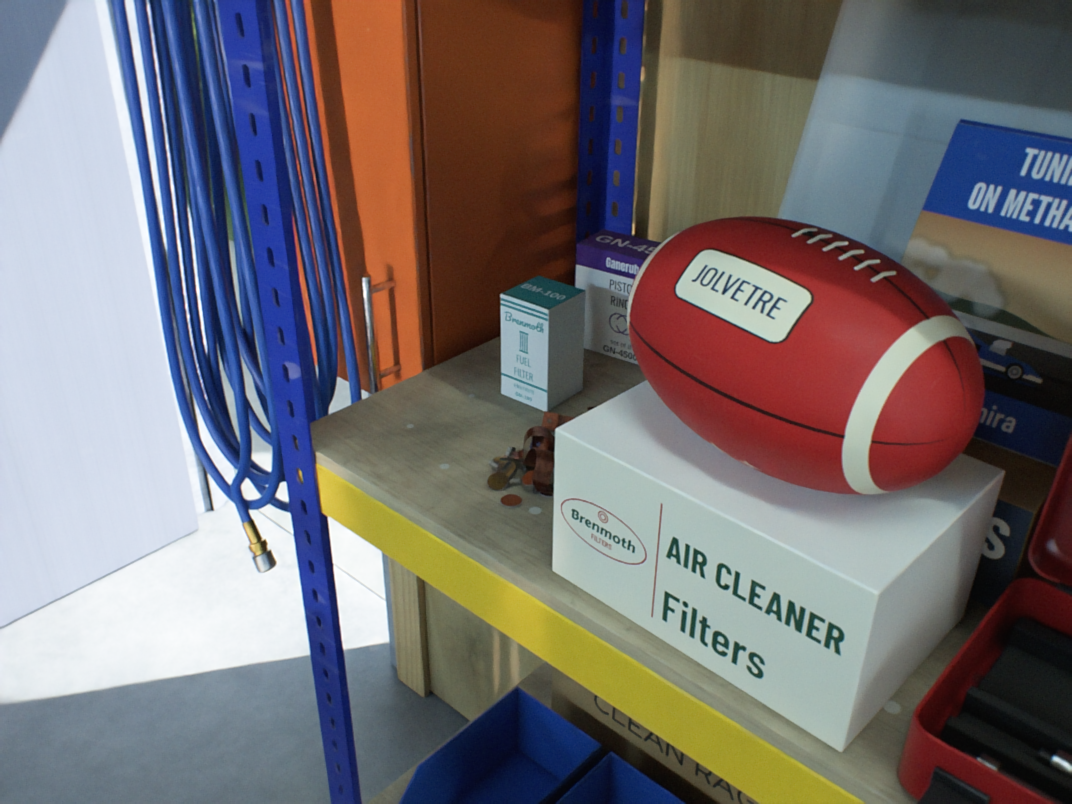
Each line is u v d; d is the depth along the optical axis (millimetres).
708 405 656
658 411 786
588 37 1158
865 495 688
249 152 862
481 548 857
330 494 999
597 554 779
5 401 2164
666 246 718
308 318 1301
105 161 2147
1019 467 792
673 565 721
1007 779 580
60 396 2255
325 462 984
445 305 1155
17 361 2154
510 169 1158
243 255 1061
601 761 1258
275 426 1159
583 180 1242
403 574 2033
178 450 2542
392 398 1082
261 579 2511
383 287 1130
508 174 1158
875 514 669
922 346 586
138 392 2399
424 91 1022
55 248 2131
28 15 1936
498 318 1234
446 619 2018
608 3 1162
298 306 977
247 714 2128
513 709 1377
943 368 586
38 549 2345
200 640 2321
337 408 3258
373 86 1043
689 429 762
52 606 2418
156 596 2452
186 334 1235
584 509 771
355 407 1065
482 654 1972
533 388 1058
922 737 612
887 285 608
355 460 975
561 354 1044
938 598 707
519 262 1227
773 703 697
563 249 1284
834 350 592
